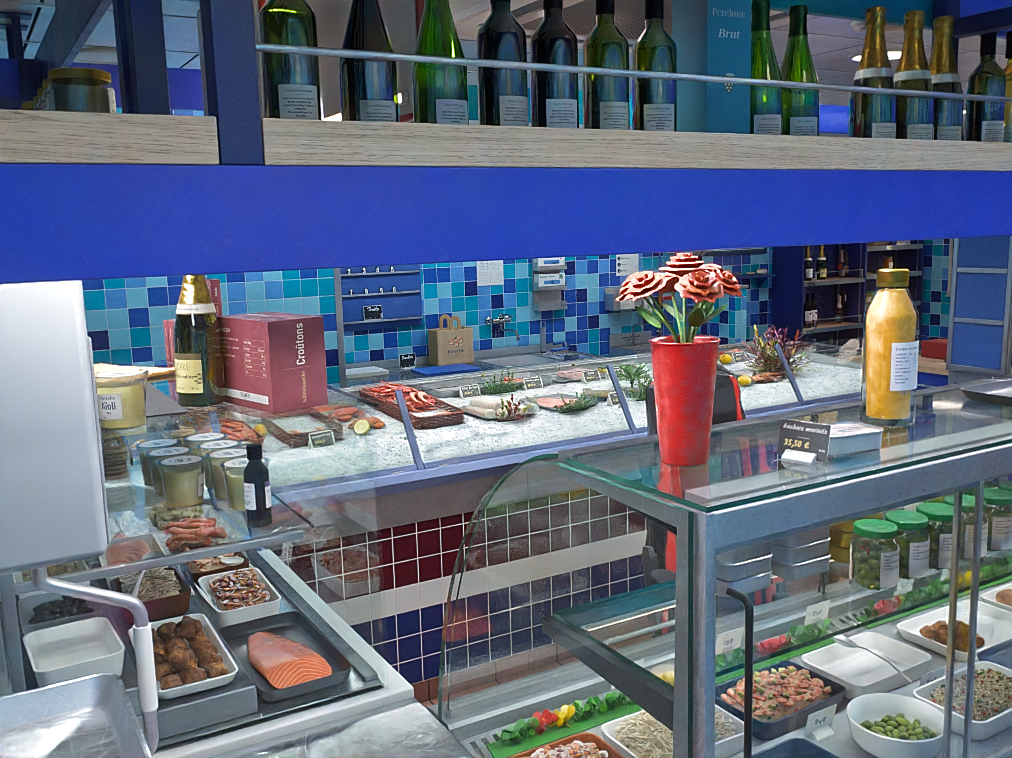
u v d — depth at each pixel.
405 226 0.972
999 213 1.472
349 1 1.832
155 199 0.847
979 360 5.588
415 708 1.848
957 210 1.419
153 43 1.204
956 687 1.809
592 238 1.091
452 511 3.633
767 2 1.639
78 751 1.297
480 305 6.893
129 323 5.138
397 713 1.831
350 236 0.943
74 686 1.408
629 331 7.610
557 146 1.055
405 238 0.974
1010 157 1.473
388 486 3.475
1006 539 1.621
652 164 1.124
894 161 1.339
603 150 1.087
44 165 0.800
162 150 0.847
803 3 1.810
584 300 7.352
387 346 6.560
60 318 1.011
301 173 0.911
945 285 8.734
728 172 1.183
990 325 5.514
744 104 1.597
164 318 5.227
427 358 6.705
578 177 1.071
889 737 1.679
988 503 1.622
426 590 3.631
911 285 8.929
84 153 0.816
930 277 8.860
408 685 1.905
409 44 1.623
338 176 0.930
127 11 1.200
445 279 6.724
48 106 1.305
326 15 1.944
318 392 1.798
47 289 1.001
